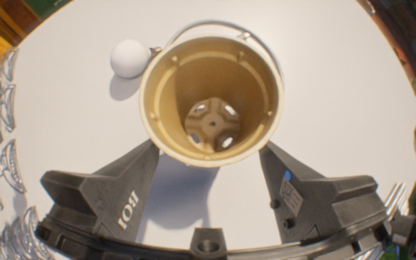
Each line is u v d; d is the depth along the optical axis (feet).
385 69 0.976
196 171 0.691
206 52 0.445
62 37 0.776
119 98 0.726
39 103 0.676
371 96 0.876
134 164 0.283
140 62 0.649
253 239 0.646
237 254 0.182
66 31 0.788
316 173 0.252
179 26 0.834
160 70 0.406
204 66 0.486
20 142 0.611
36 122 0.652
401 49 4.921
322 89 0.830
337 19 1.011
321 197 0.187
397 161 0.799
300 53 0.867
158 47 0.754
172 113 0.509
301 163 0.284
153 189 0.660
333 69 0.873
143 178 0.318
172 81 0.460
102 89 0.727
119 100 0.724
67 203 0.169
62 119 0.676
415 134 0.870
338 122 0.798
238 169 0.706
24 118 0.644
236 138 0.610
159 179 0.671
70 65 0.739
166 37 0.812
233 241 0.639
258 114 0.448
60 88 0.707
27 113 0.653
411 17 4.399
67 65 0.738
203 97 0.630
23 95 0.670
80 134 0.673
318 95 0.818
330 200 0.167
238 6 0.905
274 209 0.320
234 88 0.547
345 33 0.982
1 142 0.575
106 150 0.673
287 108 0.783
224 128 0.613
